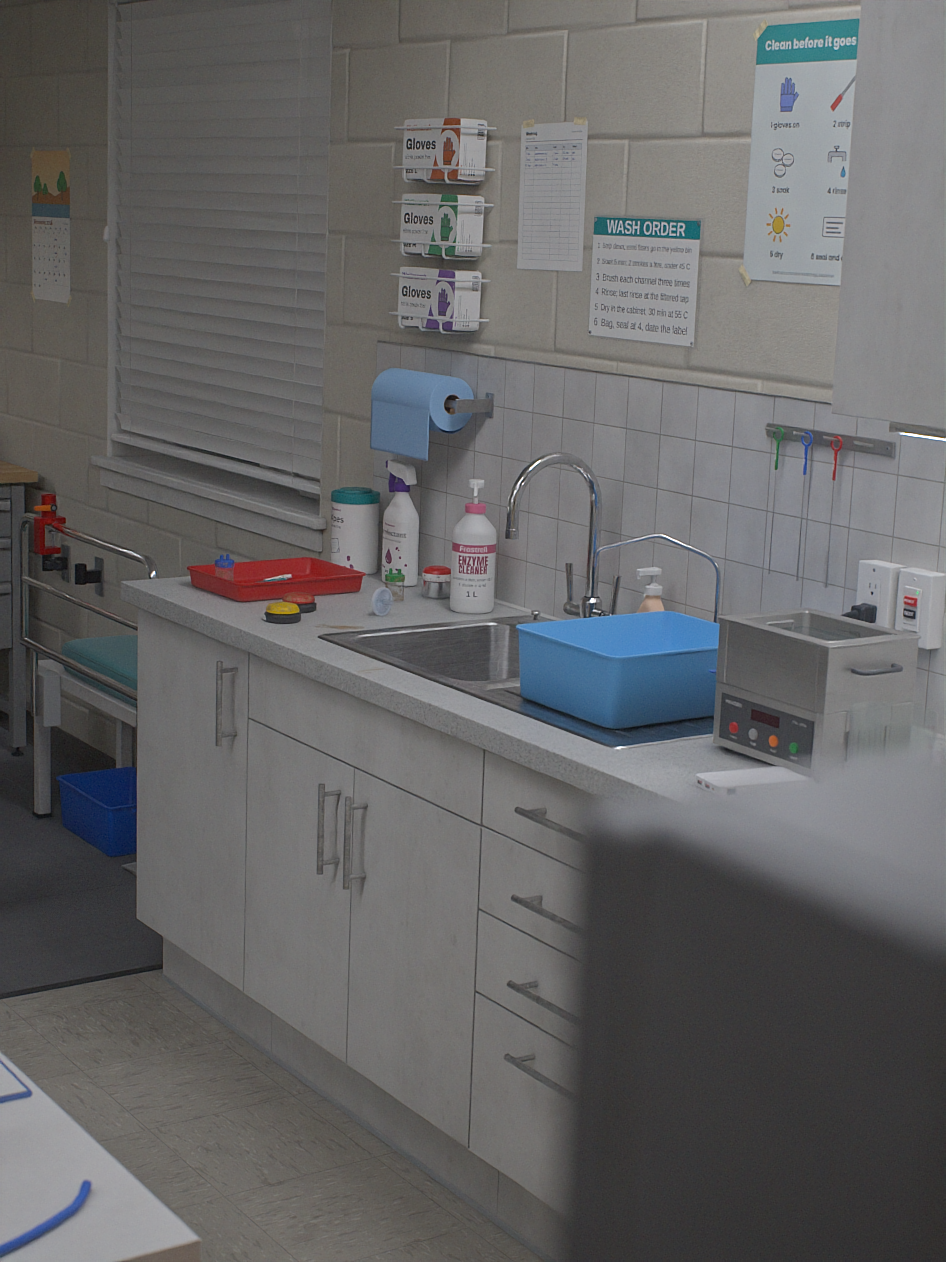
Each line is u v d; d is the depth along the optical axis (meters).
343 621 3.974
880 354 2.853
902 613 3.247
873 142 2.831
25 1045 4.154
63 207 5.905
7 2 6.122
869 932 0.248
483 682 3.491
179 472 5.519
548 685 3.335
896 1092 0.246
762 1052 0.266
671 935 0.280
